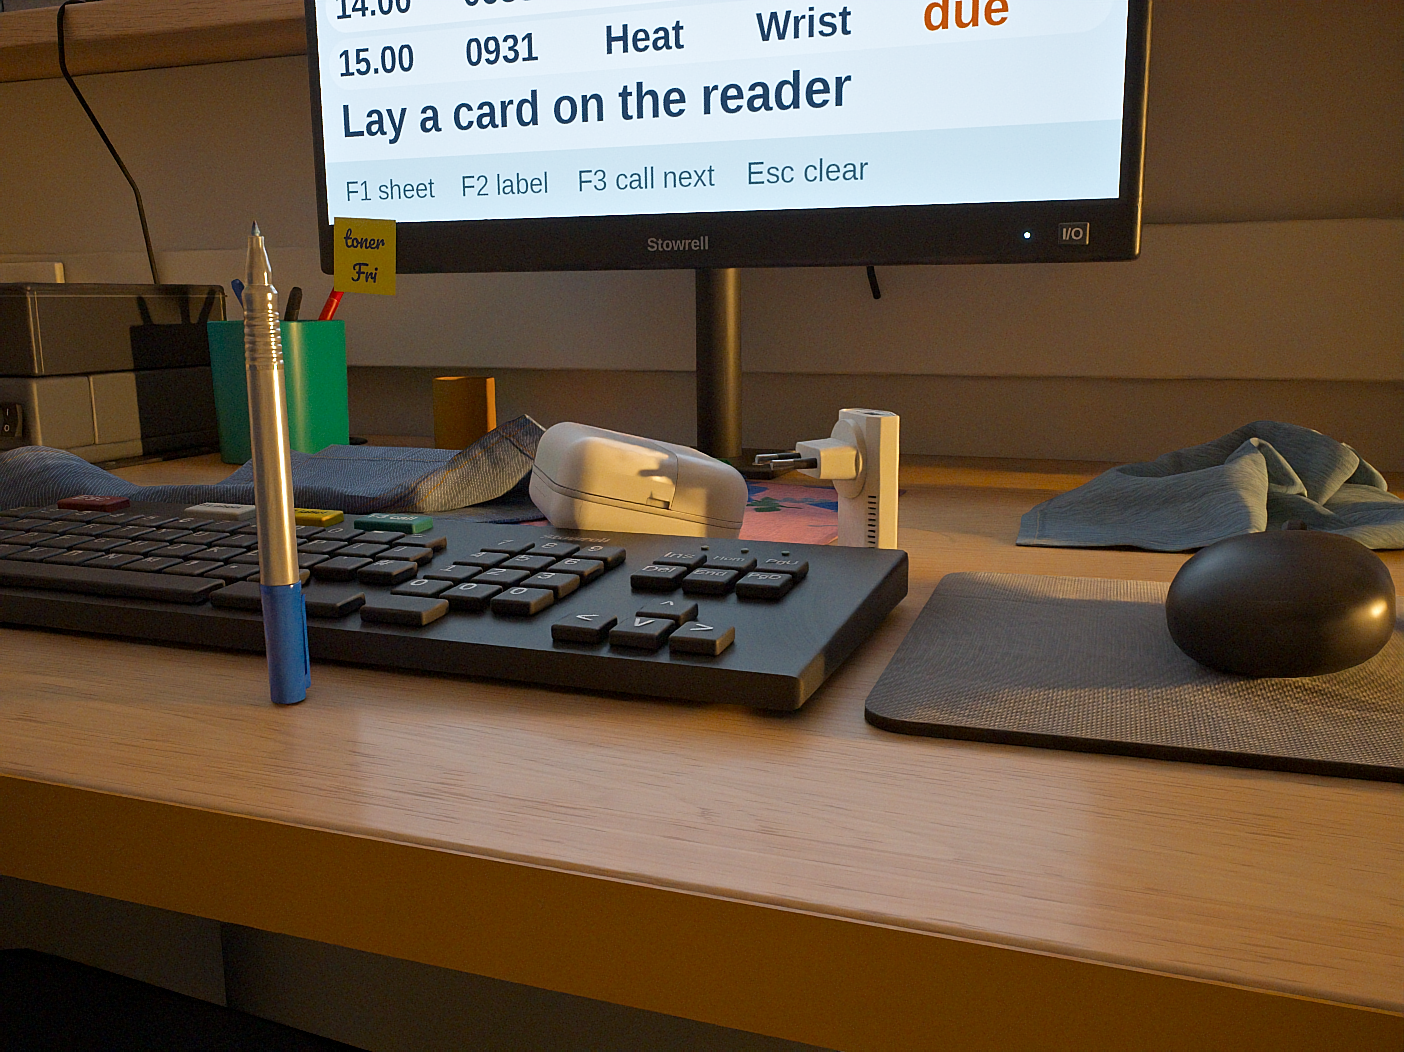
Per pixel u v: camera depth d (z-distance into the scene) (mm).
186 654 408
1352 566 351
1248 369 801
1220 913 231
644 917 247
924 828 270
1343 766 296
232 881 285
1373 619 342
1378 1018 201
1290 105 797
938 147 699
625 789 292
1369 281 769
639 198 767
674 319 935
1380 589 347
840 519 537
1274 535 380
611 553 450
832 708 349
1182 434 854
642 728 334
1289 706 336
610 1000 253
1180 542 569
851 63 708
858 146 715
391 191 829
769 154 734
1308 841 262
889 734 328
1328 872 248
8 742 327
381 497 637
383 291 844
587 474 506
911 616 450
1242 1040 209
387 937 271
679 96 747
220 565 452
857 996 233
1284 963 214
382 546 470
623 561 458
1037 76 675
